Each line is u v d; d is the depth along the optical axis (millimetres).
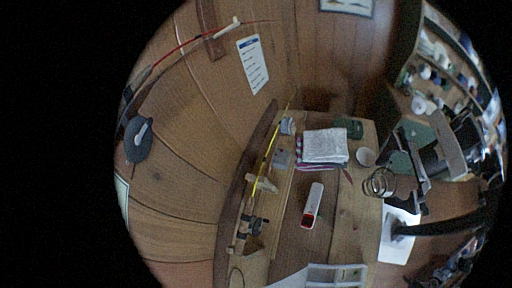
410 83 644
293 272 257
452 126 75
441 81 435
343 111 1211
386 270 712
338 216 347
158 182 94
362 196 374
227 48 193
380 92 847
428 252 672
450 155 76
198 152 206
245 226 220
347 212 351
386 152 220
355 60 724
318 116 564
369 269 244
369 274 234
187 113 156
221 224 267
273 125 545
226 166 315
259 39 294
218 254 216
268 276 249
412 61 532
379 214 338
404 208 162
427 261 601
